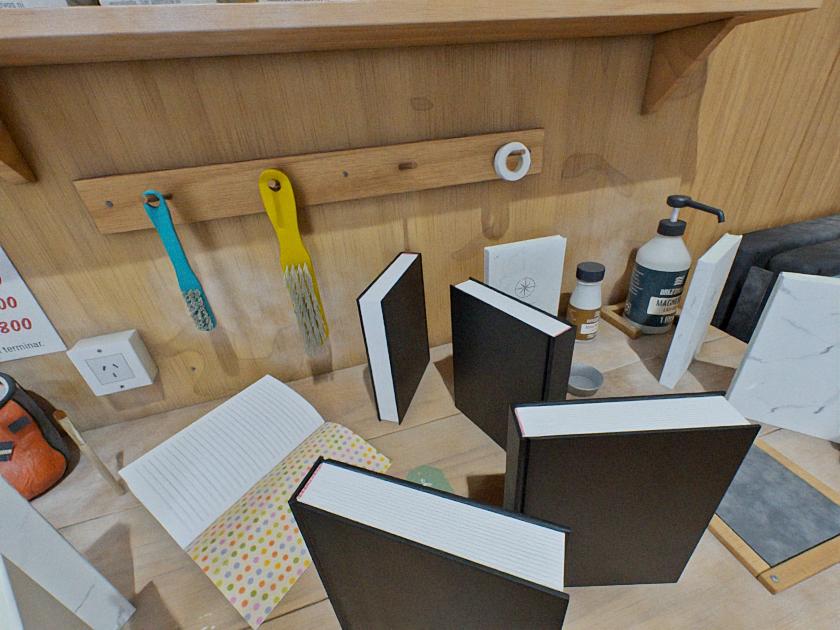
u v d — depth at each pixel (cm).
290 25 31.2
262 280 55.3
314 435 51.9
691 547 31.5
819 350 42.7
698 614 32.4
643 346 65.9
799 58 66.7
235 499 44.5
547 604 17.6
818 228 77.1
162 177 44.4
